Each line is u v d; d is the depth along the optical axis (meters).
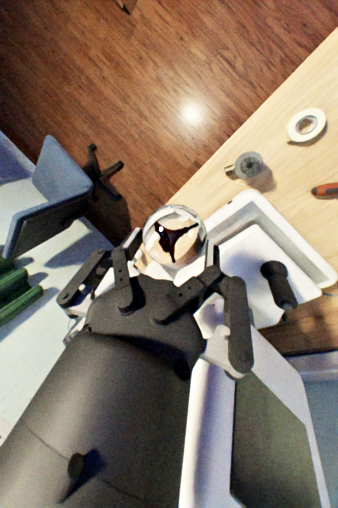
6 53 1.382
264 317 0.356
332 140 0.305
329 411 0.333
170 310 0.099
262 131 0.339
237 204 0.357
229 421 0.150
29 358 0.839
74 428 0.052
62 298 0.115
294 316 0.472
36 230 0.778
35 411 0.059
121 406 0.056
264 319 0.358
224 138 1.000
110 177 1.454
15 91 1.502
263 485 0.136
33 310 0.961
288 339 0.452
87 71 1.172
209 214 0.454
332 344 0.378
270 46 0.782
